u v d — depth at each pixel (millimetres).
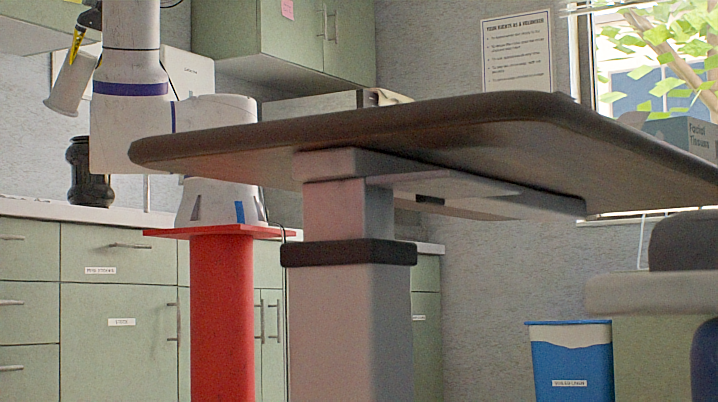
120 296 3029
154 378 3121
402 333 927
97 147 2368
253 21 4186
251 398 2417
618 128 932
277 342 3574
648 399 3816
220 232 2381
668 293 431
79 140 3038
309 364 912
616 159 1028
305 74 4540
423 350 4487
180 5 4287
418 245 4461
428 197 985
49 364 2795
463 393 4623
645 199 1381
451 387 4652
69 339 2859
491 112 814
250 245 2455
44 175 3632
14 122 3540
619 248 4349
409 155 974
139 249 3107
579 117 856
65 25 3311
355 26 4763
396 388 912
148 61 2386
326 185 929
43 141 3639
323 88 4816
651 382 3815
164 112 2411
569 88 4500
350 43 4717
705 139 1313
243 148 928
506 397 4530
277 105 4483
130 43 2359
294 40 4354
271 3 4237
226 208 2392
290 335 924
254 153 942
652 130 1303
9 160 3512
